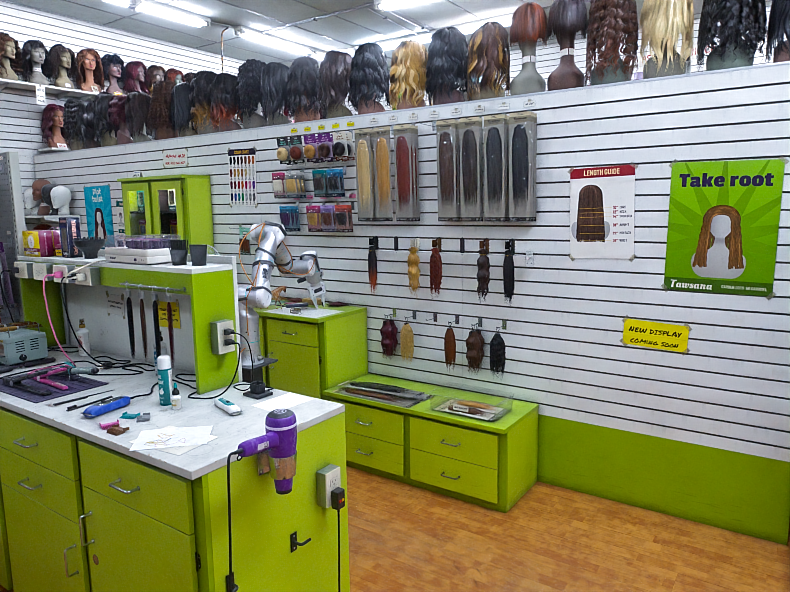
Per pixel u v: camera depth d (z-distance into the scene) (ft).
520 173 10.156
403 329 12.072
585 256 10.140
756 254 8.725
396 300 12.498
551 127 10.202
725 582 8.130
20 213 9.359
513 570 8.466
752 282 8.798
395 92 12.189
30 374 7.182
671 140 9.180
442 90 11.722
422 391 11.807
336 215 12.583
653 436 9.885
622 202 9.691
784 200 8.458
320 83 13.235
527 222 10.658
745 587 8.019
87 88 21.086
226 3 19.826
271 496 5.841
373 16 21.298
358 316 12.741
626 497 10.268
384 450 11.275
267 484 5.785
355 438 11.653
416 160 11.637
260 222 14.503
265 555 5.828
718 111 8.779
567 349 10.534
